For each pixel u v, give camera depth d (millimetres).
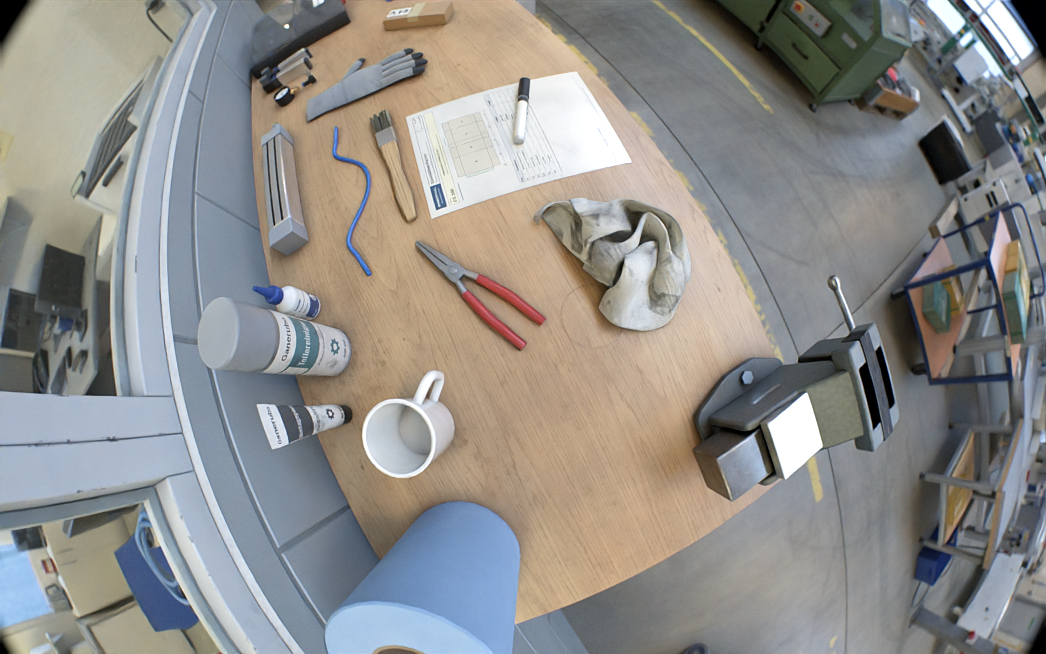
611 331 415
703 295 415
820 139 1343
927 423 1112
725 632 1087
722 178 1328
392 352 424
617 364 411
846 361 242
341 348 400
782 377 344
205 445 241
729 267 418
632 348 412
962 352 959
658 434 399
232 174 432
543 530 392
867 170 1312
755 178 1323
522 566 387
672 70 1414
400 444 392
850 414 245
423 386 334
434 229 440
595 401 407
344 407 405
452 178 447
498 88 464
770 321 1248
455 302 427
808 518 1133
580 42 1454
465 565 253
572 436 404
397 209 446
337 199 454
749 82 1398
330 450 413
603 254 377
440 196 444
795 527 1133
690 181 1331
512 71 469
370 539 398
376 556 421
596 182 438
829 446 266
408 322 427
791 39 1123
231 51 449
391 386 419
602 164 440
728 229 1300
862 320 1220
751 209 1306
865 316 1221
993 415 997
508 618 229
